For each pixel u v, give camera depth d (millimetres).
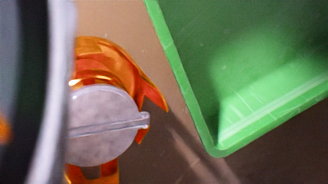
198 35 277
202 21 273
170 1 259
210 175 344
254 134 274
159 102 229
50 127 64
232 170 350
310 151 372
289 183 382
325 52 310
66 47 81
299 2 292
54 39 68
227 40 286
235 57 294
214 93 302
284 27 297
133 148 305
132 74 276
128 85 279
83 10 248
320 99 280
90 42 234
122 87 226
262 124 276
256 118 283
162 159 319
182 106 303
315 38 311
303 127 355
